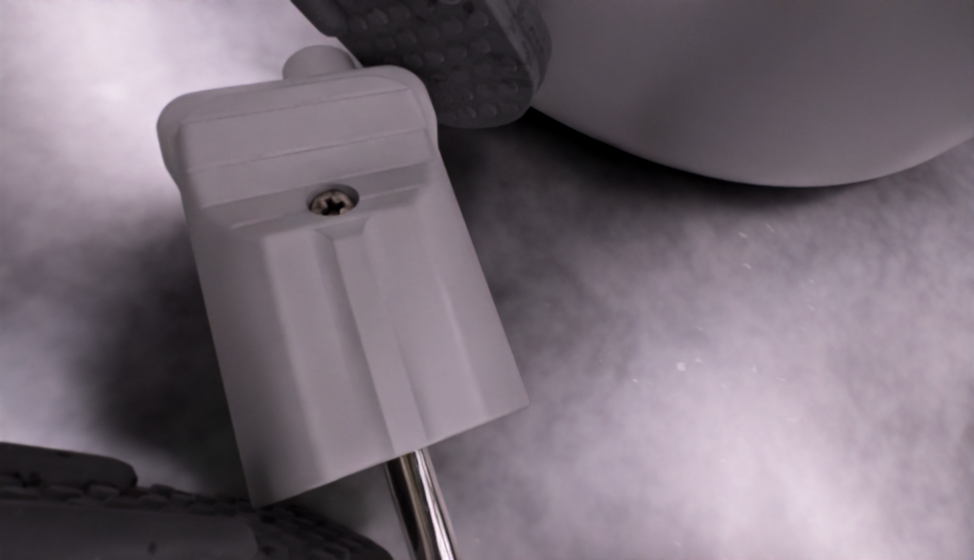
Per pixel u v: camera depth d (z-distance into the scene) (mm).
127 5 101
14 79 92
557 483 92
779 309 115
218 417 83
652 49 84
